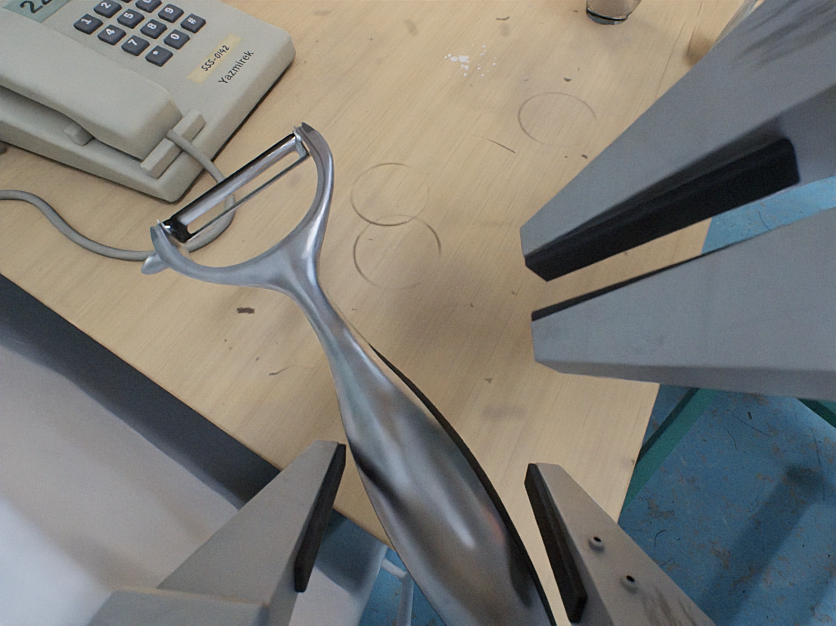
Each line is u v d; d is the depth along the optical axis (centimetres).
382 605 76.5
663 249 23.4
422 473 7.5
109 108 21.3
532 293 22.5
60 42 21.6
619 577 6.0
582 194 5.2
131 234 25.1
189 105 26.1
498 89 29.9
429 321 21.9
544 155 26.9
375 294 22.7
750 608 74.5
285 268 10.9
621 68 30.4
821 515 80.6
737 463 85.2
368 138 28.1
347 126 28.7
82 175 27.5
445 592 6.8
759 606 74.6
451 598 6.7
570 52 31.5
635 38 32.0
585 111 28.6
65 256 24.6
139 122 21.8
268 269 11.0
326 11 35.0
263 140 28.4
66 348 28.4
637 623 5.3
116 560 11.2
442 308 22.2
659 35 32.0
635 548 6.6
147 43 27.1
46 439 15.2
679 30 32.2
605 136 27.5
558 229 5.4
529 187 25.7
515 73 30.6
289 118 29.2
